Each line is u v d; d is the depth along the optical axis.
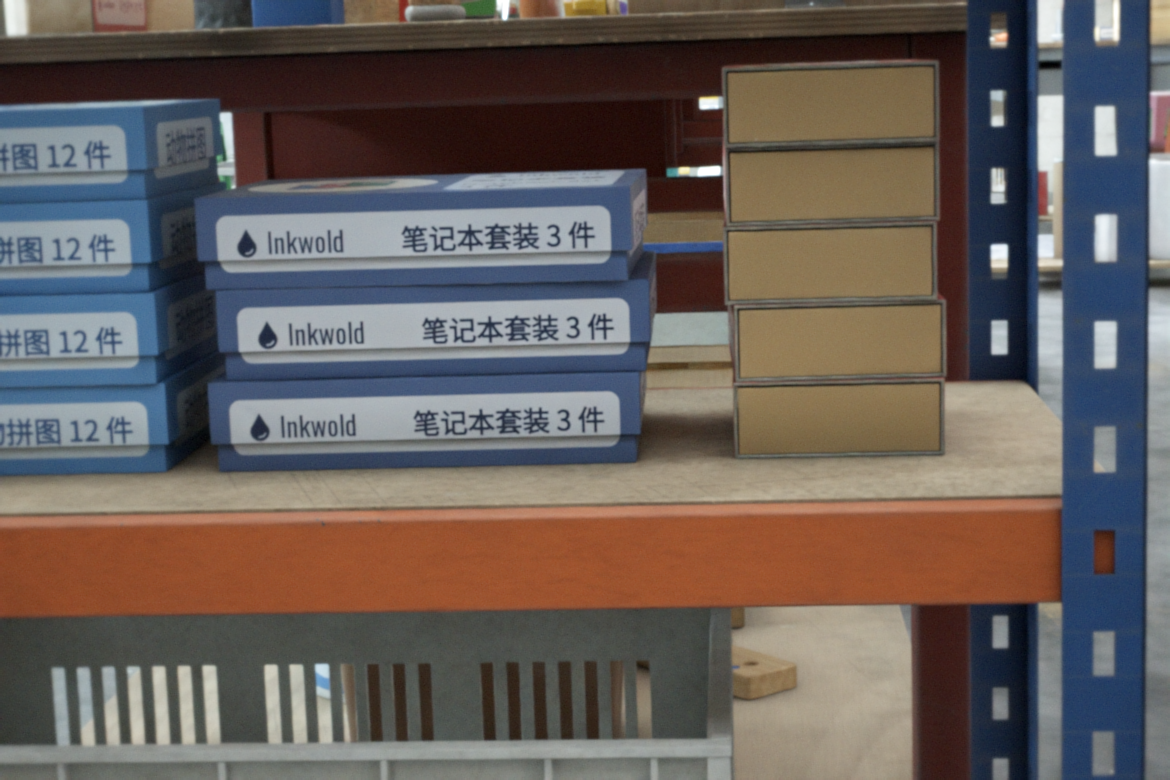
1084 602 1.016
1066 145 0.983
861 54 1.454
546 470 1.133
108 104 1.214
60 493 1.115
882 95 1.111
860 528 1.022
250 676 1.436
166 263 1.176
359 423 1.147
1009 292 1.391
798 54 1.457
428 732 1.650
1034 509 1.015
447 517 1.036
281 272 1.139
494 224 1.123
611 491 1.073
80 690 2.617
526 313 1.135
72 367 1.152
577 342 1.136
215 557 1.046
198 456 1.208
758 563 1.028
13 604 1.057
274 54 1.483
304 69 1.482
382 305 1.139
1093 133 0.981
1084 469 1.006
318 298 1.140
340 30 1.446
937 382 1.136
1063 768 1.029
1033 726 1.406
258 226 1.134
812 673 1.926
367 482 1.117
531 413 1.141
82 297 1.143
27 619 1.441
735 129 1.119
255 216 1.133
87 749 1.088
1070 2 0.973
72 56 1.461
